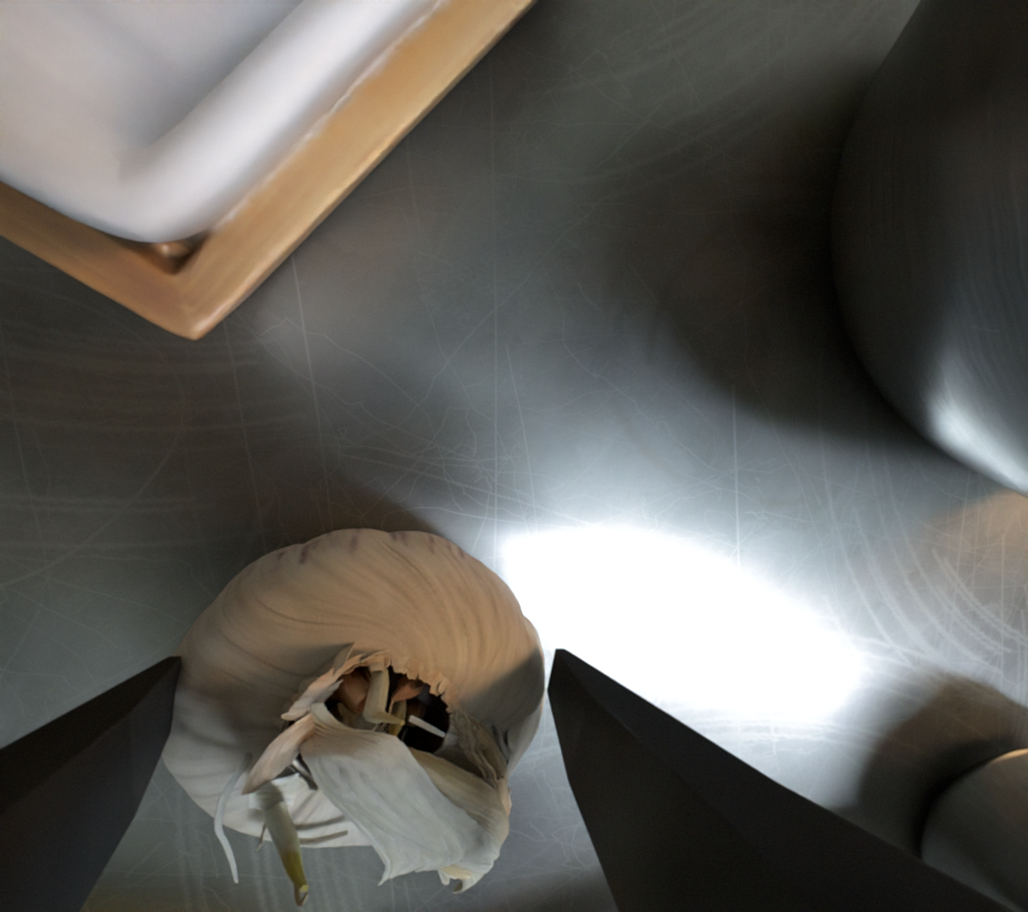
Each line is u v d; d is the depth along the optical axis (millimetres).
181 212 53
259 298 99
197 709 71
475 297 108
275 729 70
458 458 111
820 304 128
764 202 122
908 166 84
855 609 141
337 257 101
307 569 78
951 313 83
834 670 141
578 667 80
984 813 139
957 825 142
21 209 59
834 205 114
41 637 96
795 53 119
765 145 120
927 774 154
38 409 92
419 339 106
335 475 105
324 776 64
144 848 104
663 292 118
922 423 115
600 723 69
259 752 70
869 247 98
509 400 112
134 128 70
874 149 95
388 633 74
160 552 99
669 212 116
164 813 104
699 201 118
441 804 65
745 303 123
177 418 97
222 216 63
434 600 78
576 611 121
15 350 90
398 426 107
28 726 97
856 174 102
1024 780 140
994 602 153
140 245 63
